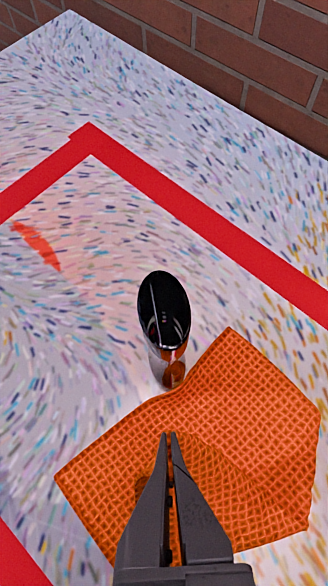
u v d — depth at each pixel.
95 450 0.353
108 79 0.565
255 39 0.602
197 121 0.527
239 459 0.342
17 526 0.331
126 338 0.400
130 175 0.490
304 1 0.518
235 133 0.517
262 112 0.692
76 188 0.483
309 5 0.518
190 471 0.278
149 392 0.376
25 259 0.441
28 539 0.327
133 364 0.388
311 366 0.384
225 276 0.428
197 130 0.520
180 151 0.505
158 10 0.686
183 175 0.489
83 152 0.507
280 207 0.465
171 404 0.365
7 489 0.343
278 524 0.307
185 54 0.715
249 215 0.461
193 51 0.698
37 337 0.402
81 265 0.436
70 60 0.584
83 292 0.422
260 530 0.302
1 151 0.510
